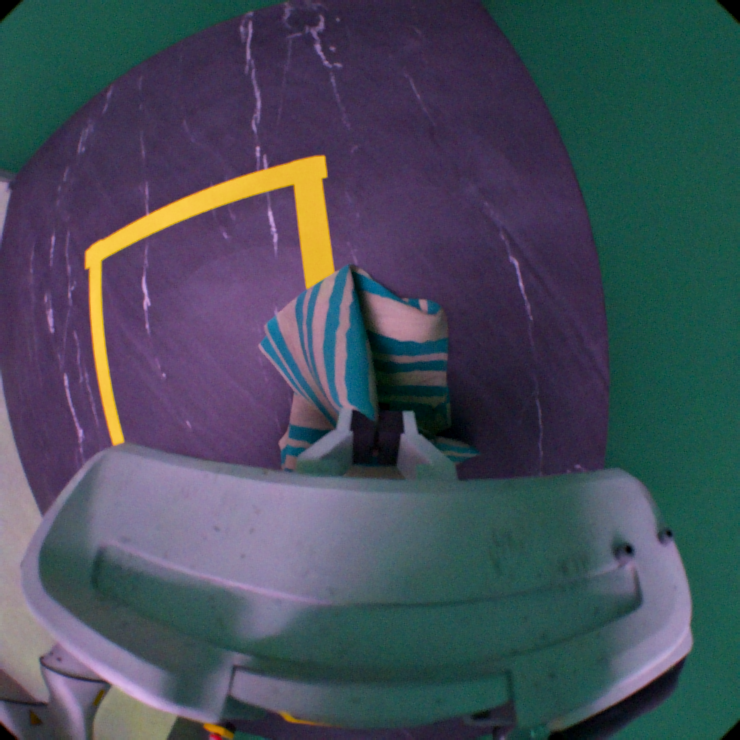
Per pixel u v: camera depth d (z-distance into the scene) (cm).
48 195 20.9
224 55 18.5
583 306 21.4
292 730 35.8
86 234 21.8
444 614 5.0
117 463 7.3
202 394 23.6
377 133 20.1
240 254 21.9
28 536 55.4
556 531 6.4
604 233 18.8
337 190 21.0
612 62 8.1
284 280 22.1
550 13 9.2
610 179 15.5
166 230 21.7
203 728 99.0
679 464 13.0
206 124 20.1
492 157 20.0
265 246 21.8
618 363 20.6
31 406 25.3
